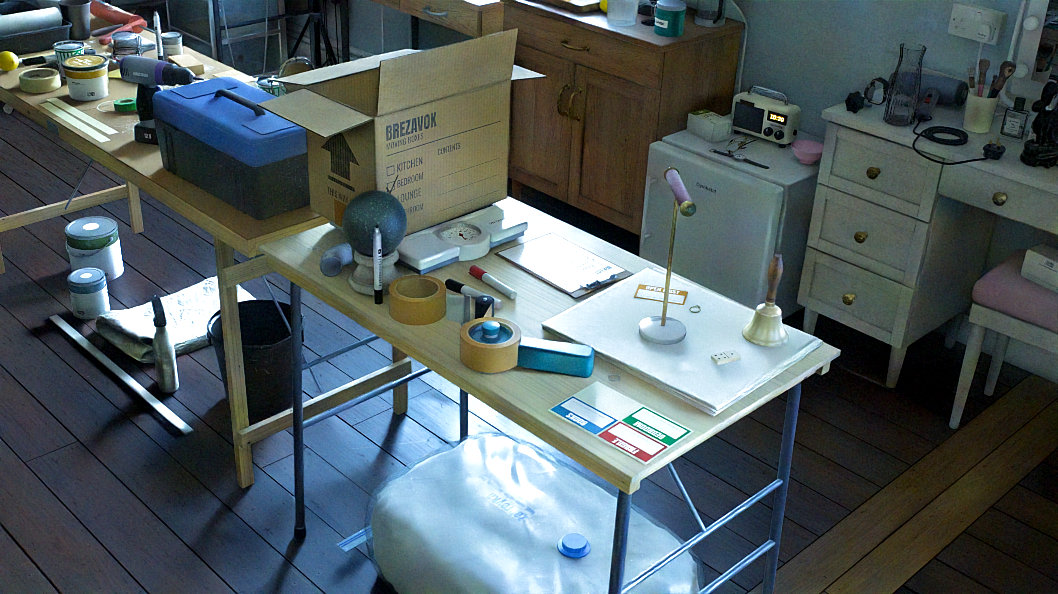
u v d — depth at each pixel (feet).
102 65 9.946
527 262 7.671
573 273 7.560
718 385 6.417
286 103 7.297
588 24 12.246
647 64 11.887
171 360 10.384
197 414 10.262
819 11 11.897
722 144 11.790
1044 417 10.731
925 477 9.869
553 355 6.474
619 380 6.496
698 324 6.994
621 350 6.700
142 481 9.424
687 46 11.971
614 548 6.206
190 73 8.910
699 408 6.277
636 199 12.591
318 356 11.168
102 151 9.113
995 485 9.811
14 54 10.536
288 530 8.977
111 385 10.606
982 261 11.281
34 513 9.033
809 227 11.551
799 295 11.335
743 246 11.311
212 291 11.881
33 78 10.113
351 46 17.891
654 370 6.526
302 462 8.578
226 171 8.141
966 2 10.767
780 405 10.737
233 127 7.997
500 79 7.703
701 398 6.298
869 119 10.271
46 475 9.445
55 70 10.320
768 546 7.504
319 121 7.057
